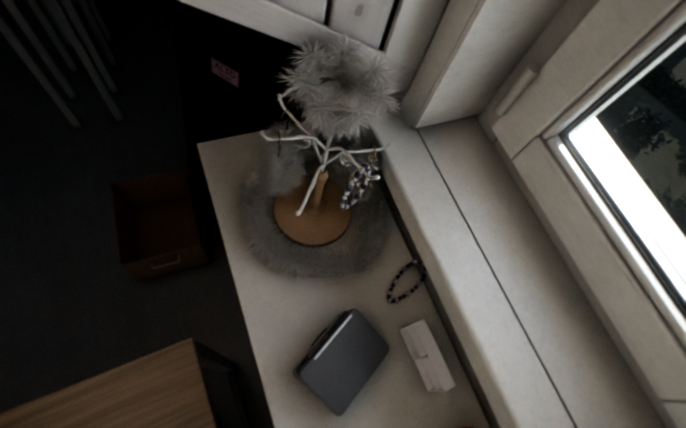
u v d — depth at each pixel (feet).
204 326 4.607
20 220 4.754
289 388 1.763
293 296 1.950
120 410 1.976
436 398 1.860
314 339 1.877
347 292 2.010
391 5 1.343
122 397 2.002
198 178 4.060
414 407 1.824
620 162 2.050
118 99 5.764
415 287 2.070
